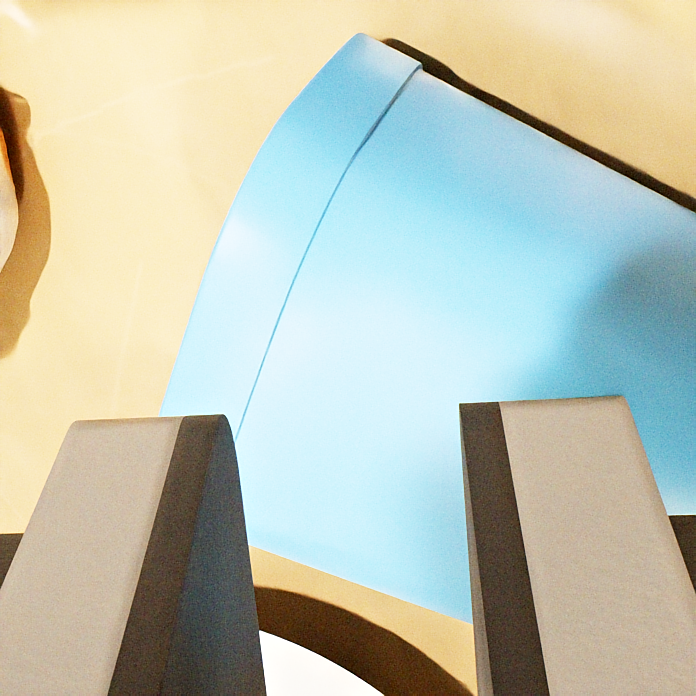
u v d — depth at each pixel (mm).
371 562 177
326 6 215
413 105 184
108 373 263
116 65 238
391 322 162
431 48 209
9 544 62
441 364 162
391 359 163
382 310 162
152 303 252
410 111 182
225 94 230
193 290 247
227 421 64
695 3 189
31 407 276
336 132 170
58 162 251
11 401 278
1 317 271
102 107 242
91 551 53
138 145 242
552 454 54
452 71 209
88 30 238
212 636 55
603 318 160
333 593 255
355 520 174
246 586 66
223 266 166
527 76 204
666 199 184
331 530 176
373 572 178
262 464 175
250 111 228
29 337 270
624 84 197
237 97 229
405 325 162
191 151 237
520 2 200
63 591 50
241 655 63
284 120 170
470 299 161
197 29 228
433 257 163
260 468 176
